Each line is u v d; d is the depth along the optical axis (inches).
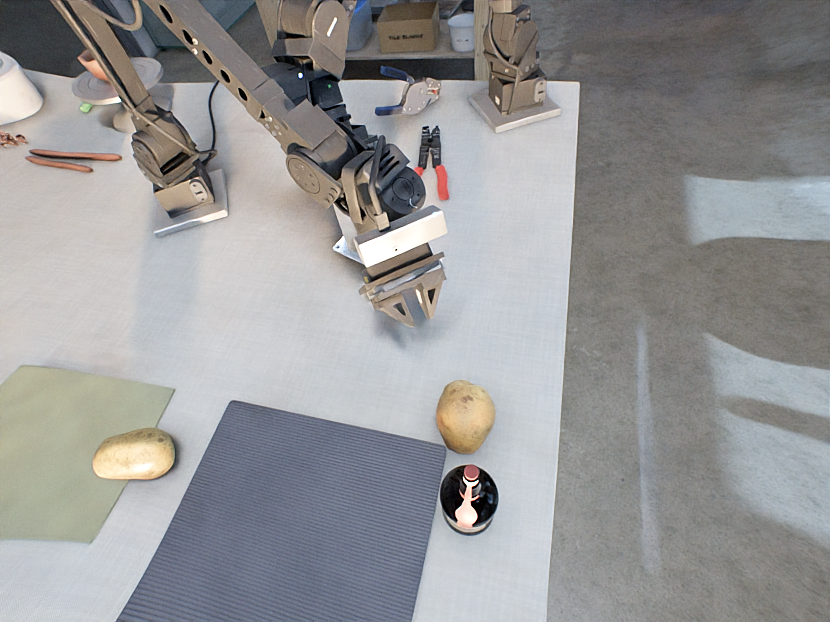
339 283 30.04
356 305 28.73
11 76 48.92
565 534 46.85
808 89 83.55
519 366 24.67
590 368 57.53
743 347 56.35
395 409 24.15
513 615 18.11
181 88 51.18
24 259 36.17
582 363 58.09
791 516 45.94
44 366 29.26
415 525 20.49
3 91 48.45
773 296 60.08
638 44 103.17
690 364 55.96
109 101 42.67
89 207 39.46
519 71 33.92
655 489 48.17
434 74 107.27
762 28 97.03
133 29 22.57
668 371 55.83
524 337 25.70
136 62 46.80
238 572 20.26
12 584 21.91
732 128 81.22
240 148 41.59
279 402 25.35
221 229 35.02
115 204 39.17
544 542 19.51
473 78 103.77
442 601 18.72
